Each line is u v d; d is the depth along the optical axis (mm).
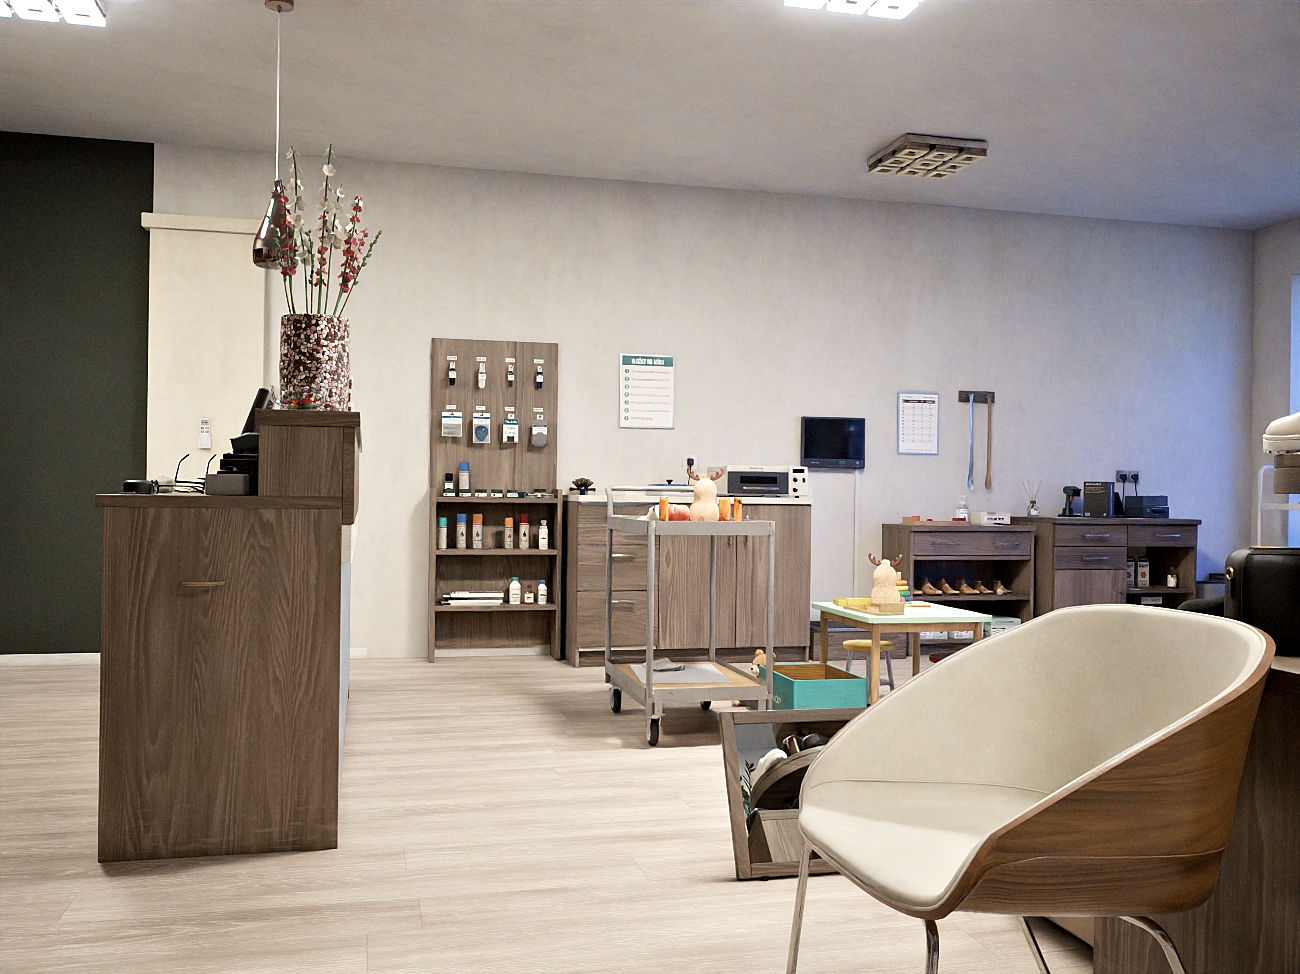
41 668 5750
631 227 6580
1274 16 4225
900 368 6982
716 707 4944
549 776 3715
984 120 5439
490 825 3164
